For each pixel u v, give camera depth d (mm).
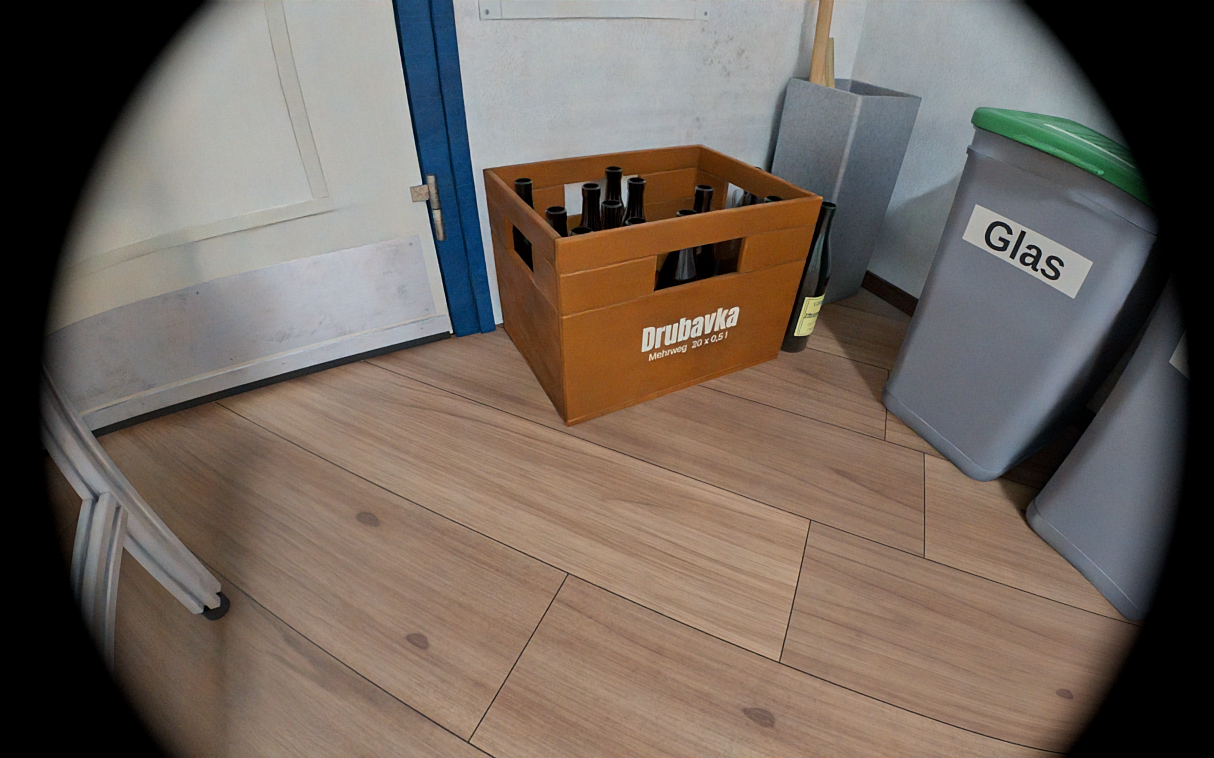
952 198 844
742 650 489
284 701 430
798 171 887
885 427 741
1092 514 515
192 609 459
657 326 680
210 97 514
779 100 904
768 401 778
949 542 586
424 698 445
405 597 521
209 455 659
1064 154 416
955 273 597
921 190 893
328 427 710
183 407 716
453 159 697
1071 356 498
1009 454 613
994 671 463
